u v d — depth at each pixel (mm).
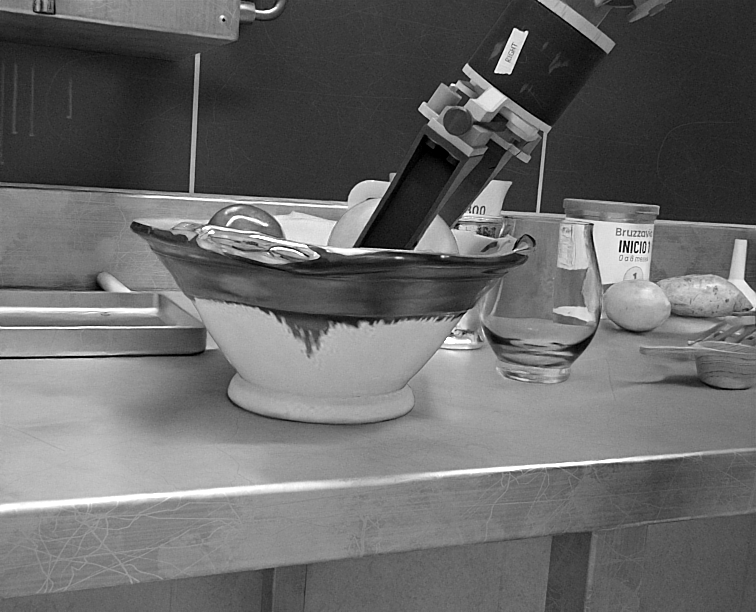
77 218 942
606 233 1005
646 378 714
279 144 1057
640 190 1274
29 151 951
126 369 618
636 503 505
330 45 1063
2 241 916
